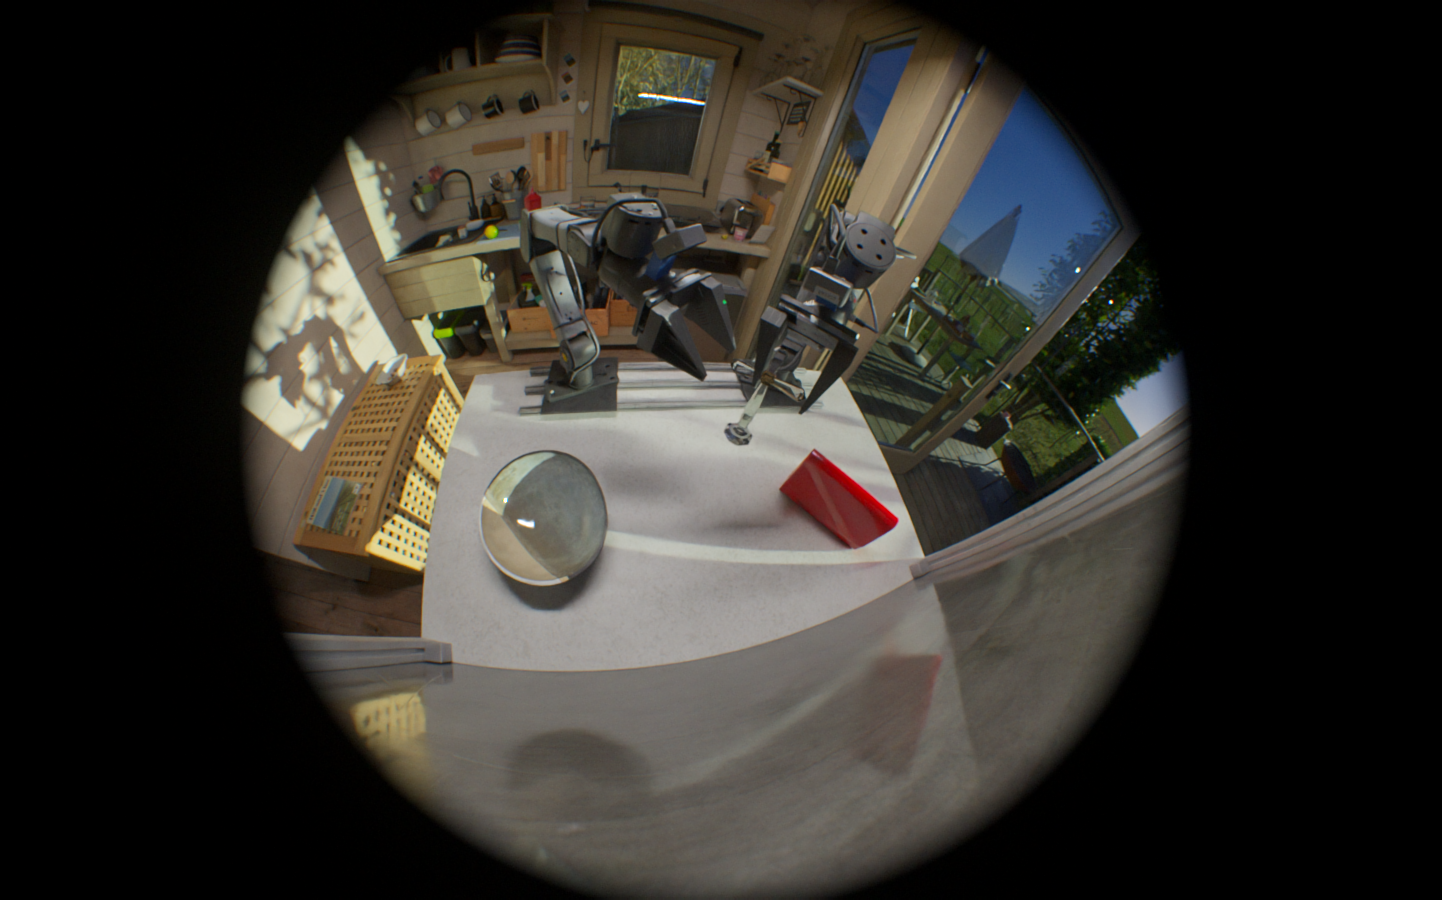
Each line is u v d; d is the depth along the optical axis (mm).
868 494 509
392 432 690
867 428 851
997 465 2324
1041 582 132
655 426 679
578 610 418
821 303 298
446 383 1042
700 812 54
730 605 486
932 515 1684
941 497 1810
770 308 311
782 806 52
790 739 104
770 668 273
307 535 351
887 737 76
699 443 679
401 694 108
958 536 1626
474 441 537
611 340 1749
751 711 159
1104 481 194
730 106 908
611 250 306
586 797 59
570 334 527
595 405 643
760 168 1071
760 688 210
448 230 995
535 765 78
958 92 250
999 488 2090
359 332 674
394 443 673
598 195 1247
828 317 292
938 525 1645
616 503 553
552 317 508
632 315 1722
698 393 769
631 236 263
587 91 700
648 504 568
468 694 163
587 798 59
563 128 845
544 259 443
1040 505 311
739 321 1810
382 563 621
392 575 738
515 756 82
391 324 896
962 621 171
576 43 469
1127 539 74
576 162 1032
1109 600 52
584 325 545
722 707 178
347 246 462
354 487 522
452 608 335
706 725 145
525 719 138
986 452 2387
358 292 609
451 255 851
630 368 751
